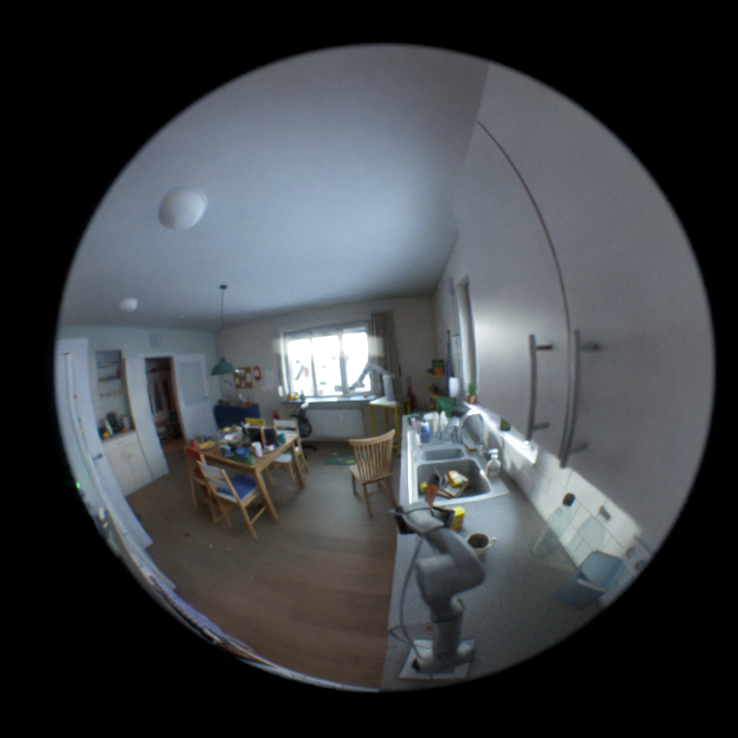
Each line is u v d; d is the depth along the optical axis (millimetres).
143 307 1212
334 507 1814
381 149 536
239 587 538
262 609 416
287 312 3511
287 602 564
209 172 347
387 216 1132
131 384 1280
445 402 1942
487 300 463
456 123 333
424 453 1348
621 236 63
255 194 661
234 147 285
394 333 3321
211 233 818
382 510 1762
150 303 1239
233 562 776
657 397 55
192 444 1510
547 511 487
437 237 1431
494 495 746
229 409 3449
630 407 91
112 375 1032
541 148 90
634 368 88
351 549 1225
